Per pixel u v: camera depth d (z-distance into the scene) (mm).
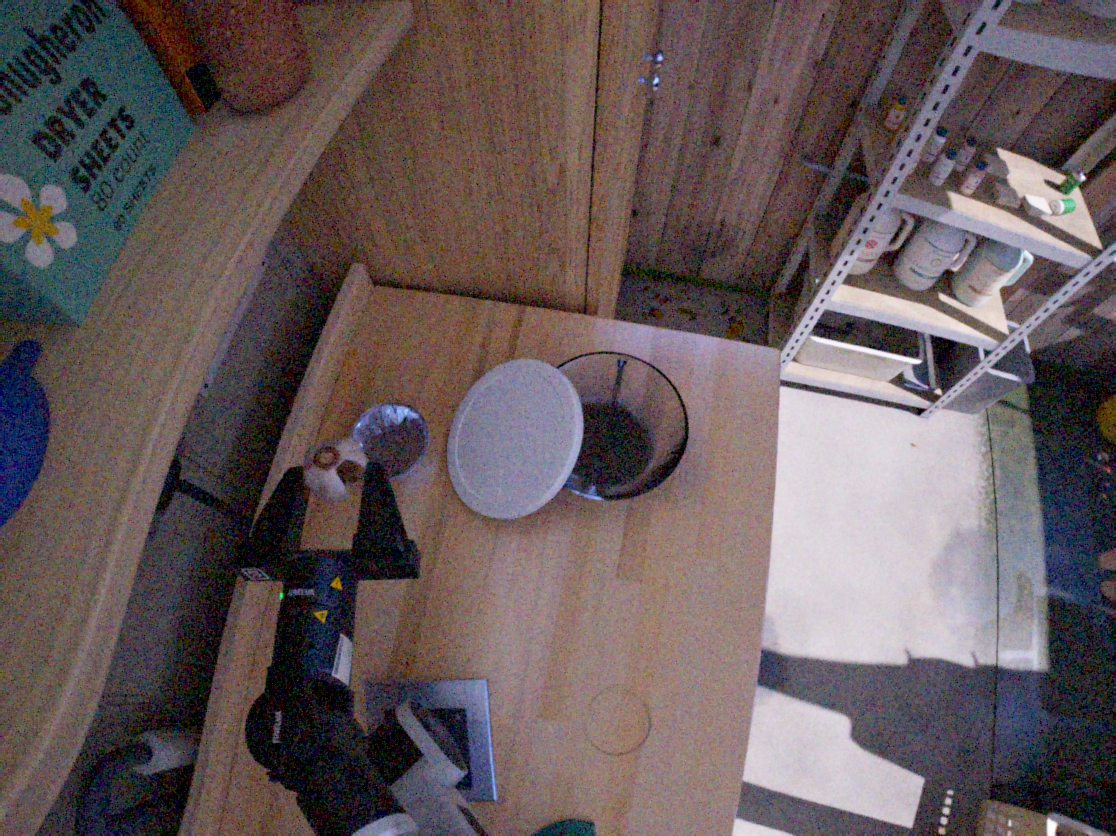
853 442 1725
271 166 311
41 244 231
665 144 1434
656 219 1702
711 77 1214
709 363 765
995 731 1365
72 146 238
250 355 714
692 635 630
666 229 1732
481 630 627
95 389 250
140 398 248
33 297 240
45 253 234
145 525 239
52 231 235
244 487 746
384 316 784
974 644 1473
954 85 756
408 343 768
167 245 288
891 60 999
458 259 750
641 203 1652
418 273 792
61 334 263
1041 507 1623
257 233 297
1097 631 1434
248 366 713
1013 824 1256
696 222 1678
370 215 689
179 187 307
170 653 589
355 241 742
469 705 579
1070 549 1551
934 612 1516
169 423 251
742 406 742
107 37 247
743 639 628
